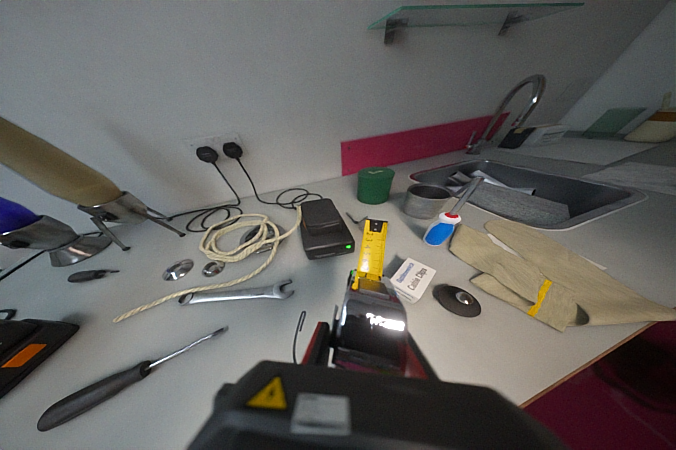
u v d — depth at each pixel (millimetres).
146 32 312
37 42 286
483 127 759
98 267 402
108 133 395
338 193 585
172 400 198
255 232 436
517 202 457
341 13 372
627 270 267
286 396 58
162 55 337
